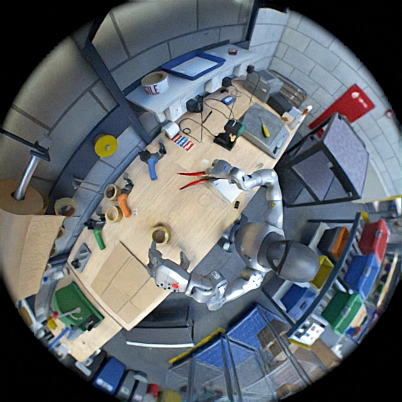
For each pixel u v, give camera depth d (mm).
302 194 1555
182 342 938
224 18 286
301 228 1488
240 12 265
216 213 641
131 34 192
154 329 965
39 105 149
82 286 577
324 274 978
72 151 369
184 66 372
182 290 238
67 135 308
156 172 676
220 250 1472
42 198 198
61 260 546
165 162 683
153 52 313
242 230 594
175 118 444
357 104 613
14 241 106
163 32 249
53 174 338
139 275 584
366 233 632
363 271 475
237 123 522
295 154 922
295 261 218
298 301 876
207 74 368
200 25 288
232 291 348
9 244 93
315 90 936
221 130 710
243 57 397
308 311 654
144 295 567
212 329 1305
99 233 611
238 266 1440
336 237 955
